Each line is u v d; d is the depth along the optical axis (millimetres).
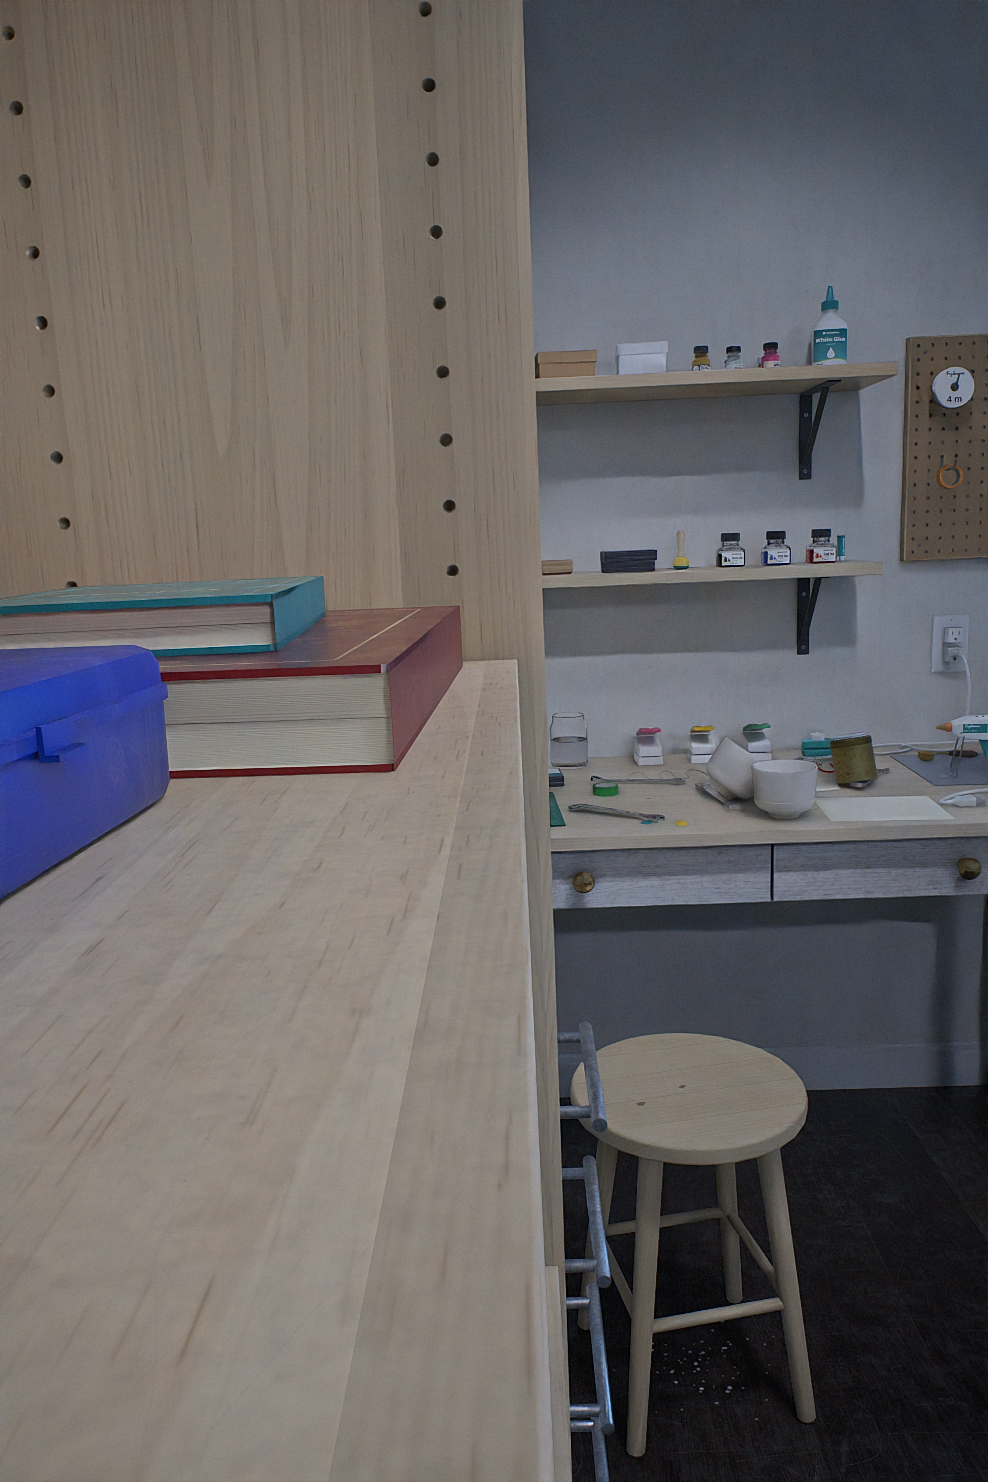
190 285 530
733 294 2059
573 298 2066
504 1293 93
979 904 2280
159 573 557
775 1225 1451
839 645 2182
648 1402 1535
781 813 1679
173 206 523
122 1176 113
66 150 520
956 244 2035
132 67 512
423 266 526
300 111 514
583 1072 1550
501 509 548
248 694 303
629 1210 1968
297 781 296
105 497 550
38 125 518
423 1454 77
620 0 1967
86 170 521
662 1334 1663
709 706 2211
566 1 1969
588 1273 1649
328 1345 88
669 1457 1443
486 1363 85
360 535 552
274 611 343
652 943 2310
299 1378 85
